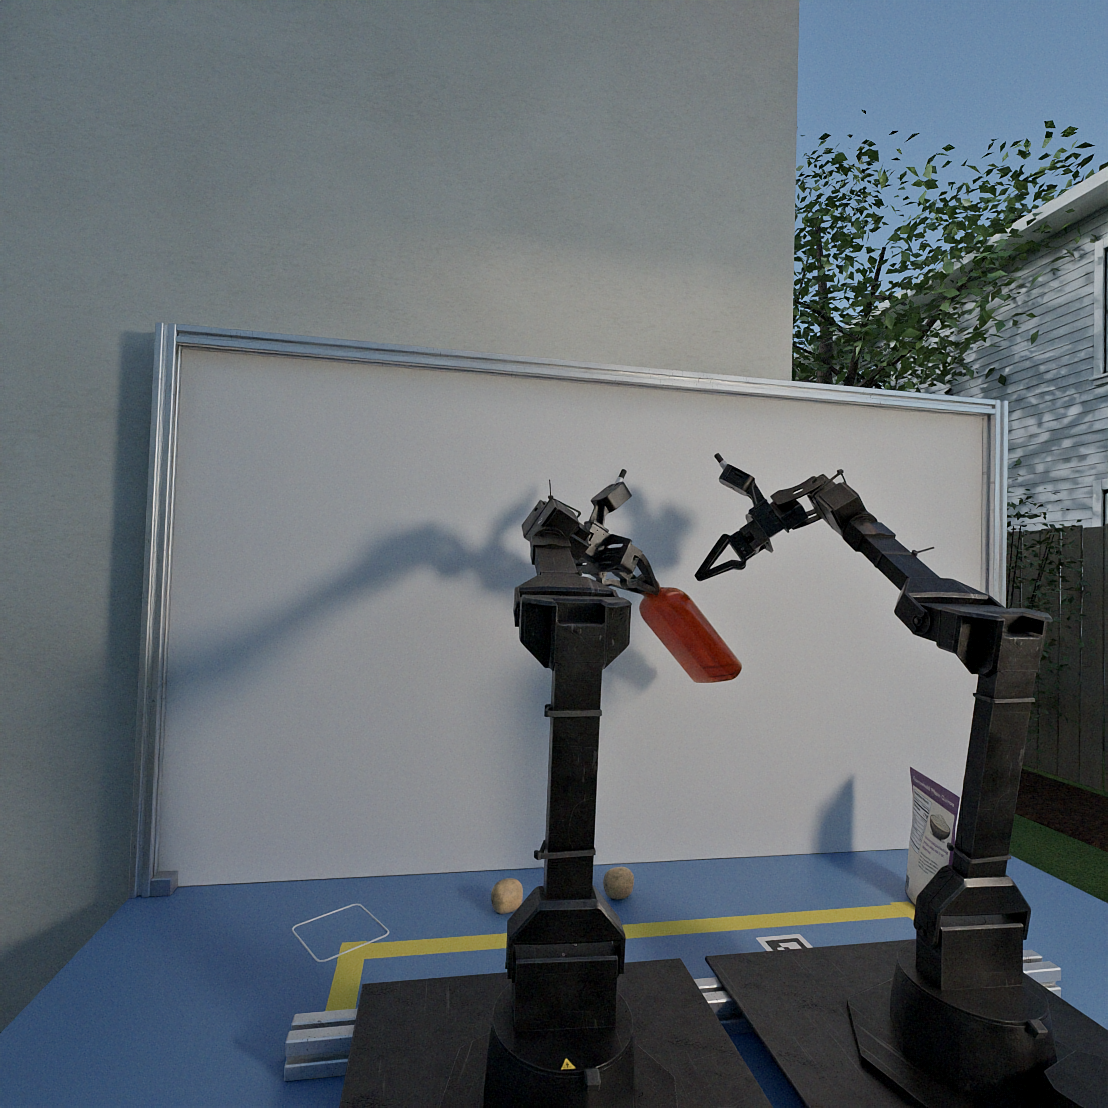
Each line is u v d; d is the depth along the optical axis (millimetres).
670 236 1185
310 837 999
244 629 989
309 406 1013
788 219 1231
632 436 1108
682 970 725
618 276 1165
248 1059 631
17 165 989
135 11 1024
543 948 531
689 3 1202
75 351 998
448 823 1038
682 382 1094
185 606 974
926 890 601
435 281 1104
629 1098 494
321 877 1001
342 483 1019
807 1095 554
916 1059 583
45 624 983
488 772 1051
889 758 1184
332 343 992
